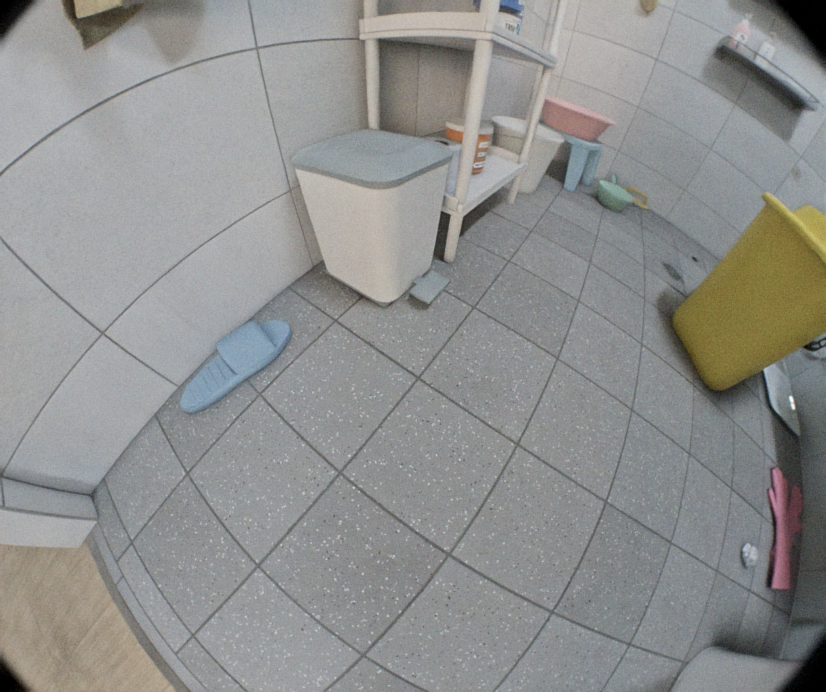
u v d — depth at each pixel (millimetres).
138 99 135
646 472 345
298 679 187
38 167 83
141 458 336
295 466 361
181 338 377
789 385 395
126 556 237
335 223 395
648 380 443
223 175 293
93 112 103
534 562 289
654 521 296
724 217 659
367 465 368
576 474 355
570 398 425
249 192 347
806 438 274
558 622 233
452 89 538
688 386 433
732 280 323
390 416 408
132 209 210
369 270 441
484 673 199
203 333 416
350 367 451
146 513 287
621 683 145
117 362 280
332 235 428
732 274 321
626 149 827
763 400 397
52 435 193
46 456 183
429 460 374
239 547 288
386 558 299
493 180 571
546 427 399
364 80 355
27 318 133
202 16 114
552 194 853
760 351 274
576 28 531
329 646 223
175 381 402
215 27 136
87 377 238
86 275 192
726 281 340
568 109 648
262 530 306
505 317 516
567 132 740
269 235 432
